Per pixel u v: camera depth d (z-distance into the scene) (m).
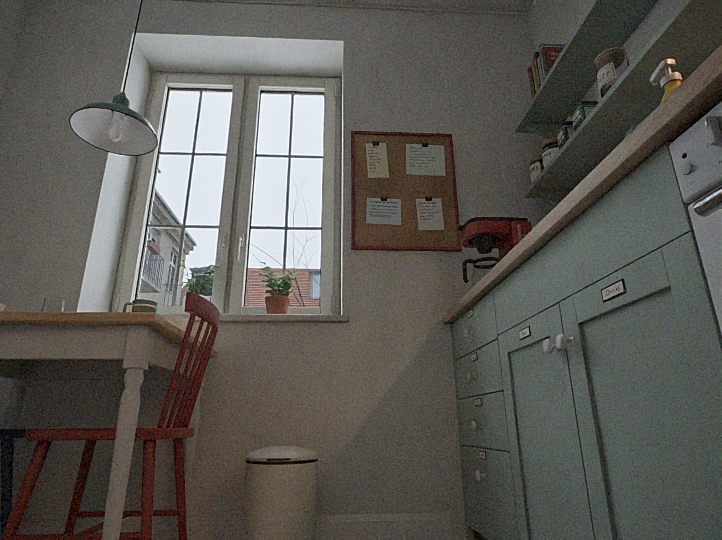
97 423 1.747
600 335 0.873
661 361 0.710
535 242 1.082
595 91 1.901
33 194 2.038
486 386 1.493
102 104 1.614
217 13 2.438
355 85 2.337
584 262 0.918
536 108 2.058
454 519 1.713
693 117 0.641
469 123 2.302
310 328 1.916
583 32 1.657
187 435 1.460
